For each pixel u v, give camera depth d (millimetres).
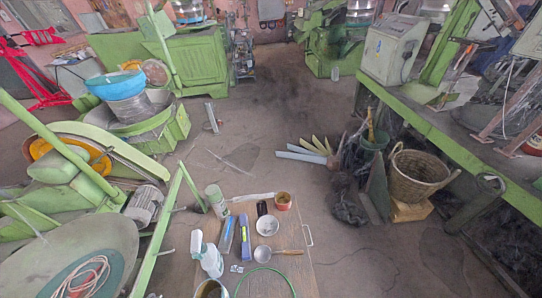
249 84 4164
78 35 5130
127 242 1014
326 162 2200
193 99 3827
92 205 1351
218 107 3490
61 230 1035
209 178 2220
